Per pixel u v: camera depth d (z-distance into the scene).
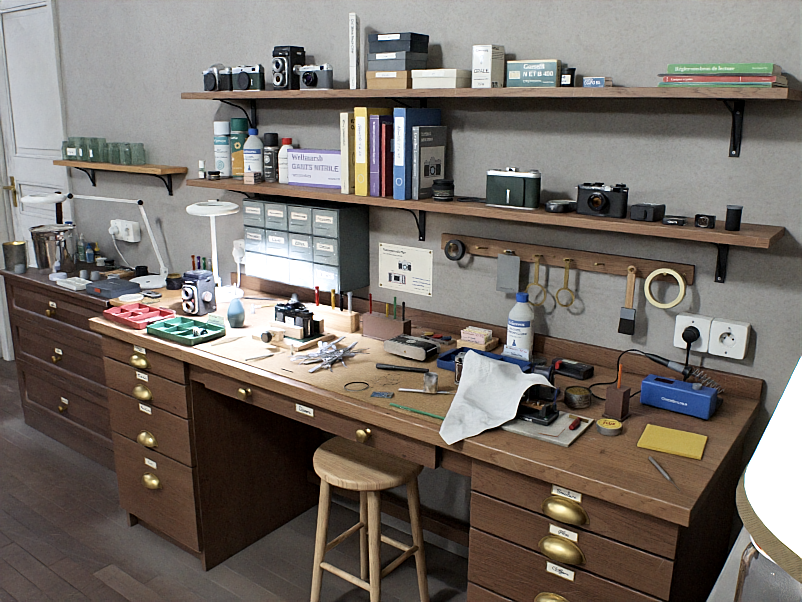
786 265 1.622
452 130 2.078
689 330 1.721
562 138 1.883
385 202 2.023
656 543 1.307
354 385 1.769
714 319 1.727
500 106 1.971
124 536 2.468
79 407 2.970
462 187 2.096
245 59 2.520
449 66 2.041
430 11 2.041
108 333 2.256
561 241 1.944
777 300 1.648
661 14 1.673
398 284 2.310
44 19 3.452
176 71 2.757
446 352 1.942
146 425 2.278
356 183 2.089
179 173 2.869
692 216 1.726
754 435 1.739
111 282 2.773
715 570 1.704
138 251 3.151
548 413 1.569
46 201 2.558
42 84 3.577
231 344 2.066
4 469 2.910
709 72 1.473
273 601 2.152
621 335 1.895
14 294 3.140
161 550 2.396
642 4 1.694
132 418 2.321
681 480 1.328
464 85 1.908
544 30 1.852
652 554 1.319
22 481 2.819
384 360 1.946
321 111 2.359
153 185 2.989
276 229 2.381
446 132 2.066
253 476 2.393
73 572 2.266
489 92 1.762
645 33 1.704
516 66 1.862
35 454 3.043
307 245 2.304
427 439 1.553
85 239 3.399
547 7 1.834
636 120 1.759
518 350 1.896
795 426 0.323
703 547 1.511
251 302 2.528
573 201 1.822
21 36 3.612
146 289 2.818
